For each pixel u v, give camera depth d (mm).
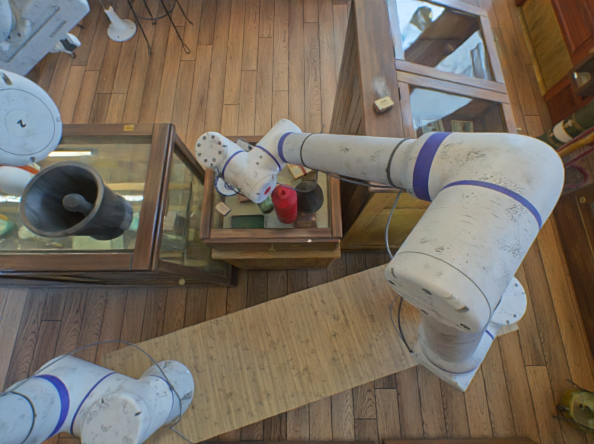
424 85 916
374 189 763
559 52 2037
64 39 494
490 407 1573
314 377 947
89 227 636
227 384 943
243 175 708
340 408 1577
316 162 607
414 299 338
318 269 1795
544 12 2159
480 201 297
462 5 1095
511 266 281
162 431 906
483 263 272
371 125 819
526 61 2244
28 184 624
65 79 2229
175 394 850
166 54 2292
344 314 1002
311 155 610
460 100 1034
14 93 277
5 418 550
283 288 1763
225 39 2331
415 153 405
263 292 1757
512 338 1672
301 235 964
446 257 280
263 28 2362
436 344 563
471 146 351
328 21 2378
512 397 1585
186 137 2073
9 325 1714
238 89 2189
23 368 1646
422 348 698
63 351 1670
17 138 291
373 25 925
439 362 661
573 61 1935
